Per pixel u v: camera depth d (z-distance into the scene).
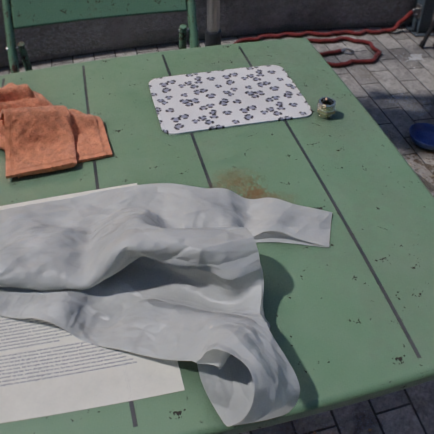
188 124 0.768
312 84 0.858
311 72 0.886
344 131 0.767
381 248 0.608
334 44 2.531
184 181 0.684
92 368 0.496
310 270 0.585
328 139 0.753
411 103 2.172
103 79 0.863
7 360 0.498
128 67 0.891
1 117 0.714
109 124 0.772
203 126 0.764
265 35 2.535
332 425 1.203
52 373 0.490
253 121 0.775
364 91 2.225
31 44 2.313
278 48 0.946
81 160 0.706
